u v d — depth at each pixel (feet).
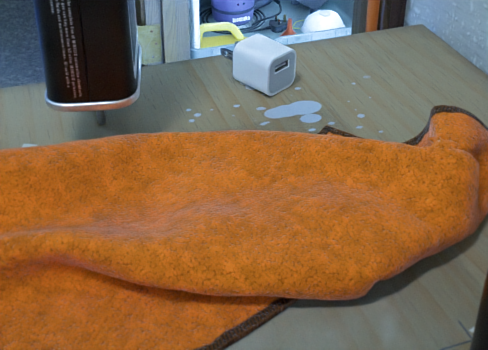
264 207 1.045
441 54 1.610
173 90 1.466
